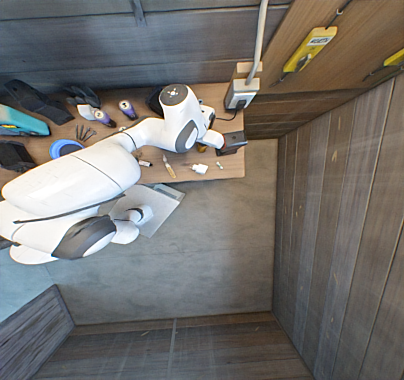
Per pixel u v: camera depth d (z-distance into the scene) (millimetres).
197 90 571
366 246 790
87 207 179
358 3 325
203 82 563
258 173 1526
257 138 1389
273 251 1785
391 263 697
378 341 789
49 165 158
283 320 1762
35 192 142
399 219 649
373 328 805
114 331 1897
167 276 1843
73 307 1936
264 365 1449
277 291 1821
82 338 1835
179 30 367
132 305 1953
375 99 678
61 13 316
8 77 476
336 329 1040
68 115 560
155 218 857
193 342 1703
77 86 538
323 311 1141
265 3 308
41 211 151
